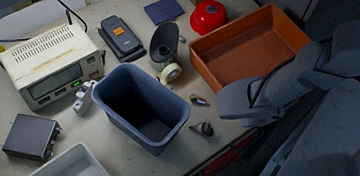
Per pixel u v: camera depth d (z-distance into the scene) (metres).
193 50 0.962
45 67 0.852
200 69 0.984
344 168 0.890
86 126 0.917
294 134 1.342
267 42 1.079
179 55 1.042
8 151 0.837
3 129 0.901
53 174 0.848
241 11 1.139
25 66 0.850
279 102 0.703
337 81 0.619
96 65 0.936
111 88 0.854
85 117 0.929
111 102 0.888
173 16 1.096
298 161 0.892
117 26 1.031
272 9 1.073
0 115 0.919
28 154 0.833
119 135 0.910
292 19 1.105
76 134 0.905
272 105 0.724
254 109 0.725
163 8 1.108
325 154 0.905
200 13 1.055
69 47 0.883
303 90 0.656
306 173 0.878
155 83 0.834
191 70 1.019
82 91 0.899
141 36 1.068
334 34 0.591
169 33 0.960
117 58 1.025
